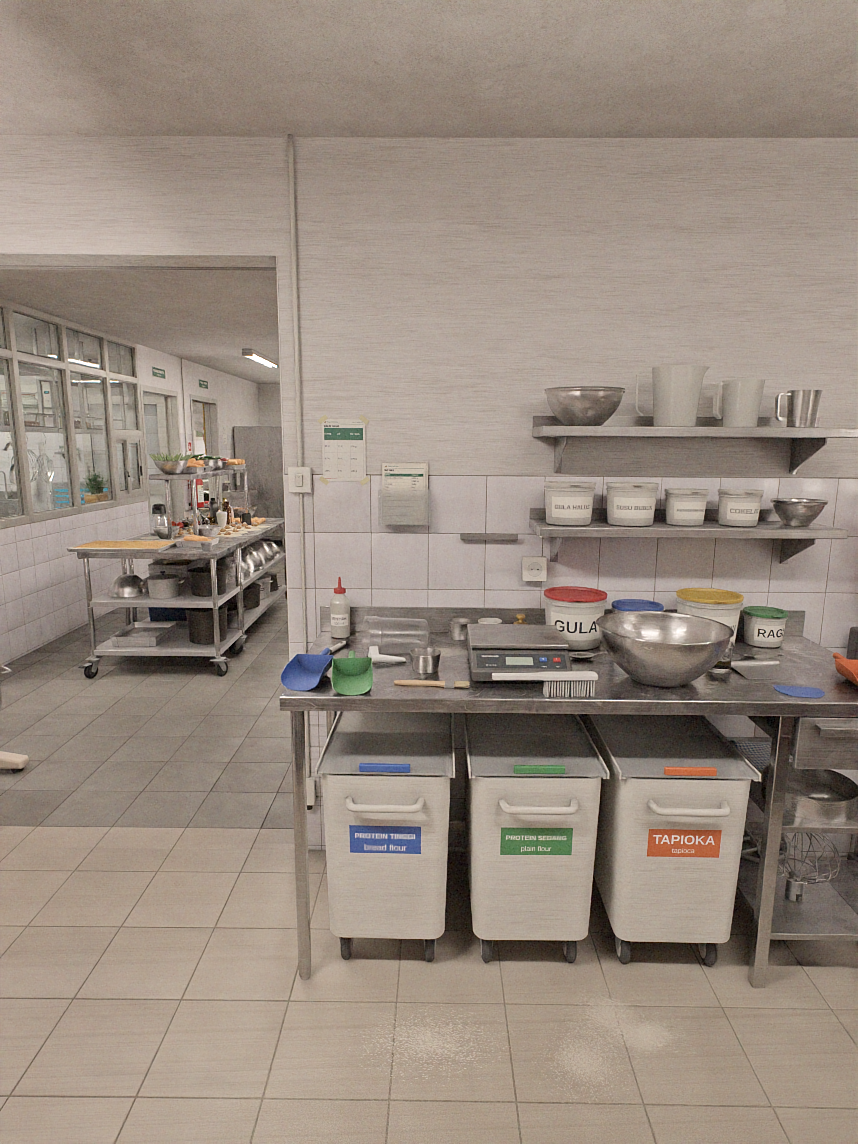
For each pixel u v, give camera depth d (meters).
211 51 1.772
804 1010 1.973
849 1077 1.767
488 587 2.526
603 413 2.181
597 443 2.431
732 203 2.284
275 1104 1.682
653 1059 1.812
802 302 2.338
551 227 2.302
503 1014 1.949
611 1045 1.852
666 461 2.440
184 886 2.499
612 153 2.259
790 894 2.174
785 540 2.456
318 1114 1.658
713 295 2.337
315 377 2.399
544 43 1.725
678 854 1.993
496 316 2.356
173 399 8.119
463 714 2.347
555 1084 1.739
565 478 2.451
